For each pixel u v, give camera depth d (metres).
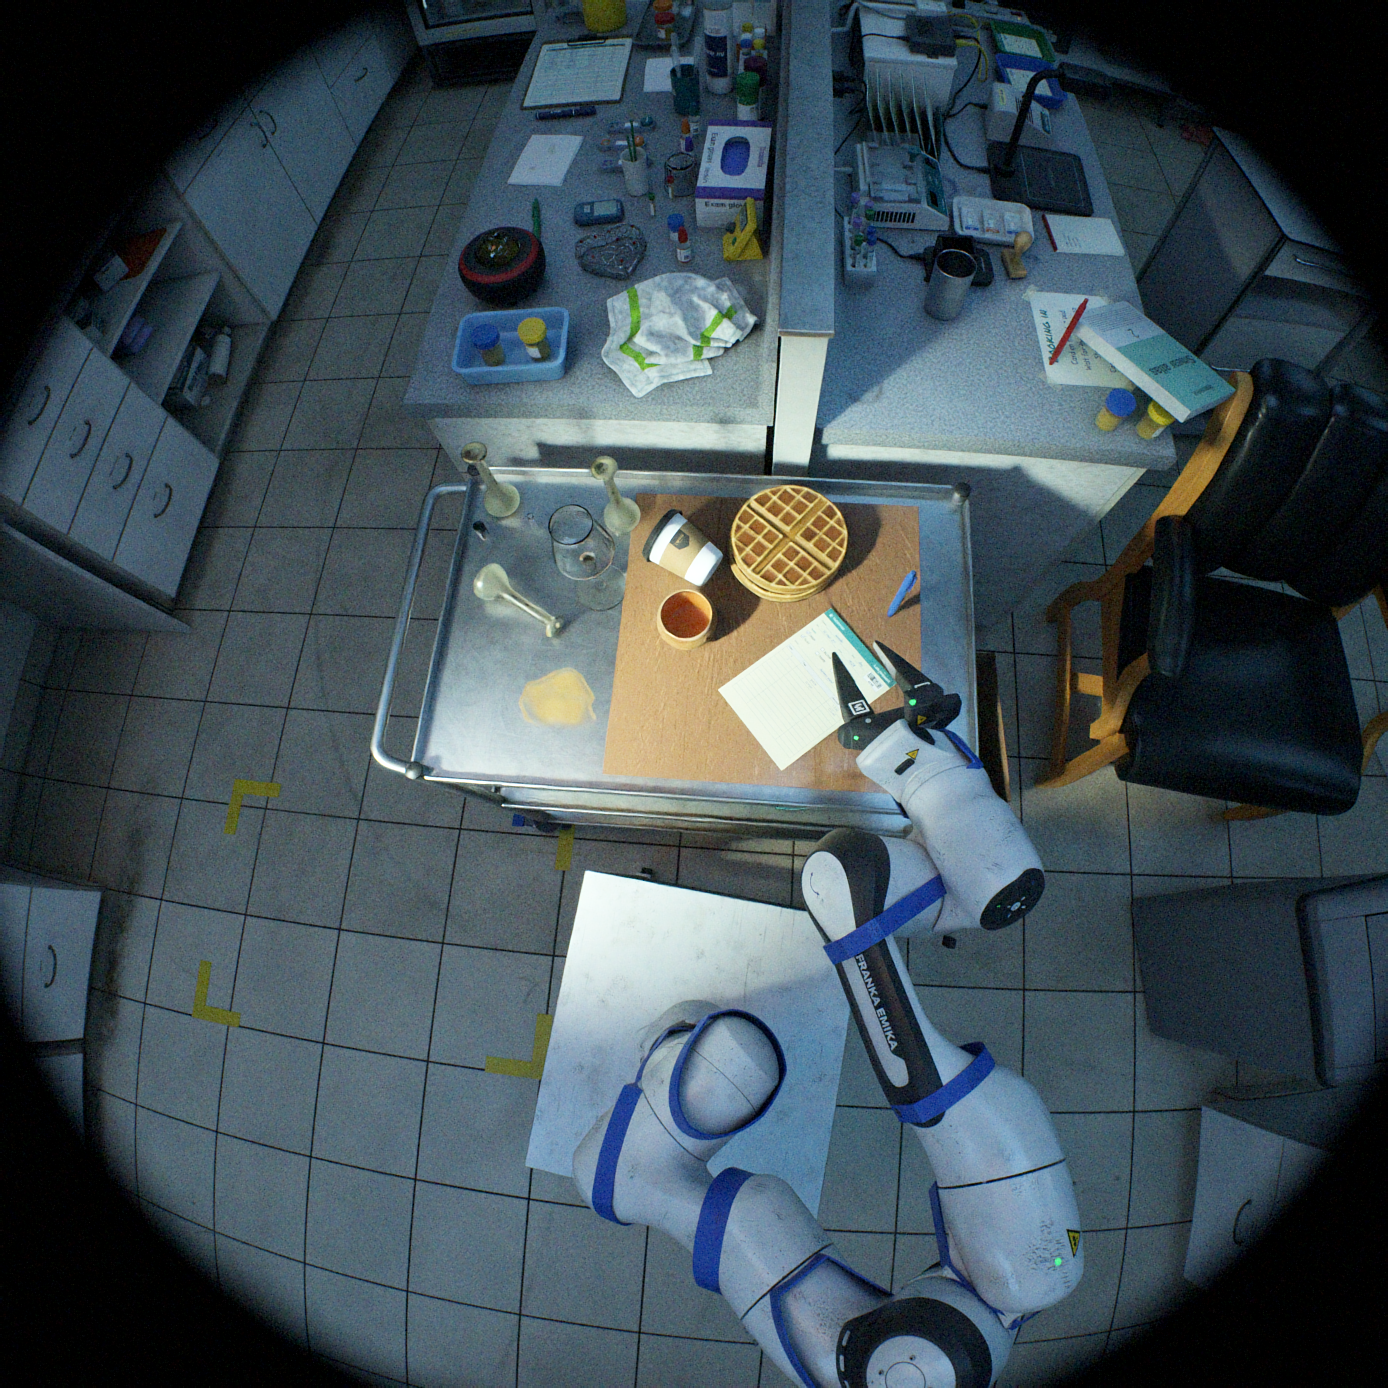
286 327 2.328
